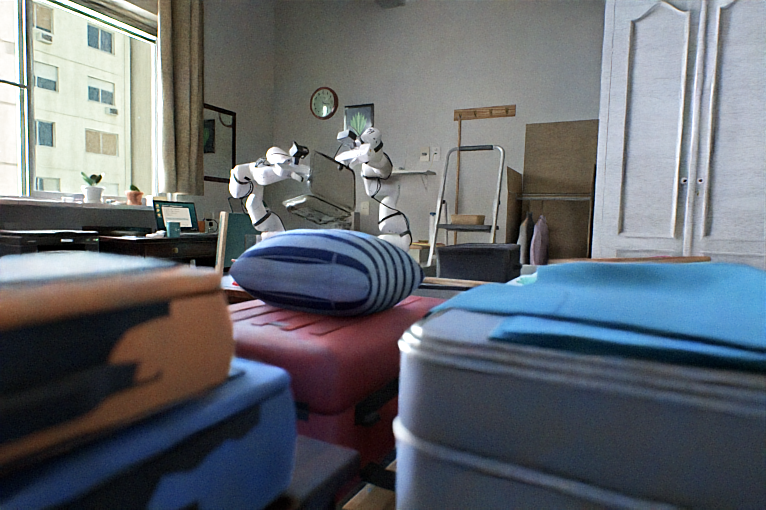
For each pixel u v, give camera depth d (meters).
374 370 0.675
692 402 0.299
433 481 0.385
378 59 3.989
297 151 1.917
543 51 3.387
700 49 2.462
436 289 1.183
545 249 3.199
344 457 0.442
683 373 0.311
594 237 2.743
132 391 0.246
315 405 0.596
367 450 0.669
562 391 0.336
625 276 0.589
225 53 3.946
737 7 2.390
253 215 2.378
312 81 4.305
